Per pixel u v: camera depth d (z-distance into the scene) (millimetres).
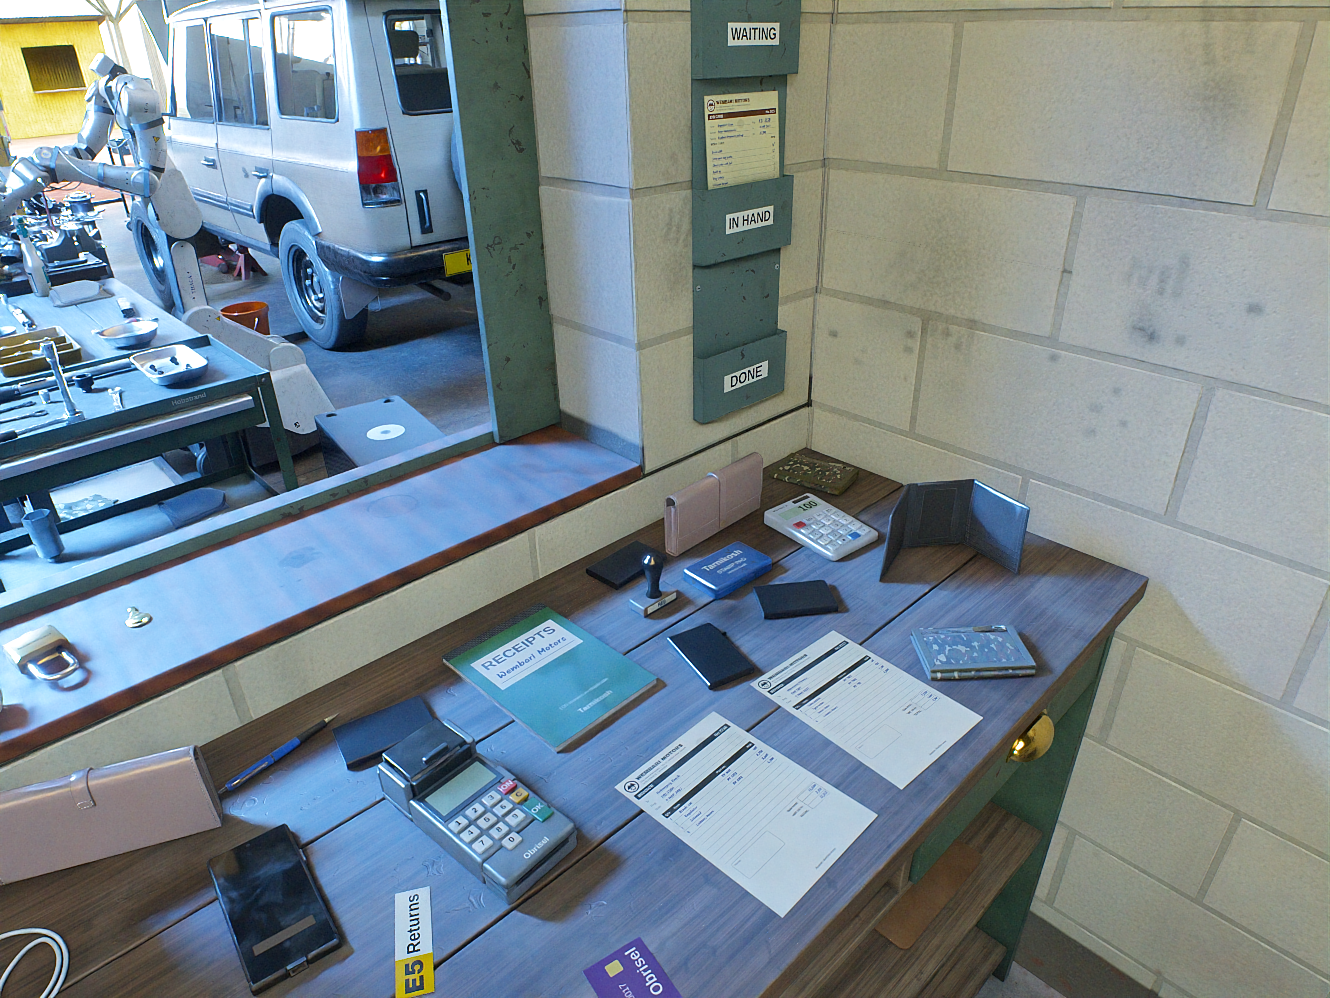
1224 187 931
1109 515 1166
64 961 672
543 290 1263
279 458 2133
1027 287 1139
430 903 725
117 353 2259
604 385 1241
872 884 747
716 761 865
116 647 880
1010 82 1060
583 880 744
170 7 6060
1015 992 1553
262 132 4483
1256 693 1102
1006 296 1165
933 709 925
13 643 849
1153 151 971
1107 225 1037
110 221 9008
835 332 1399
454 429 3883
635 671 978
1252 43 865
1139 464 1112
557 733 892
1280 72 857
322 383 4444
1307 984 1180
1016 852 1343
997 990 1558
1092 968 1467
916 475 1382
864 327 1354
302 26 6597
